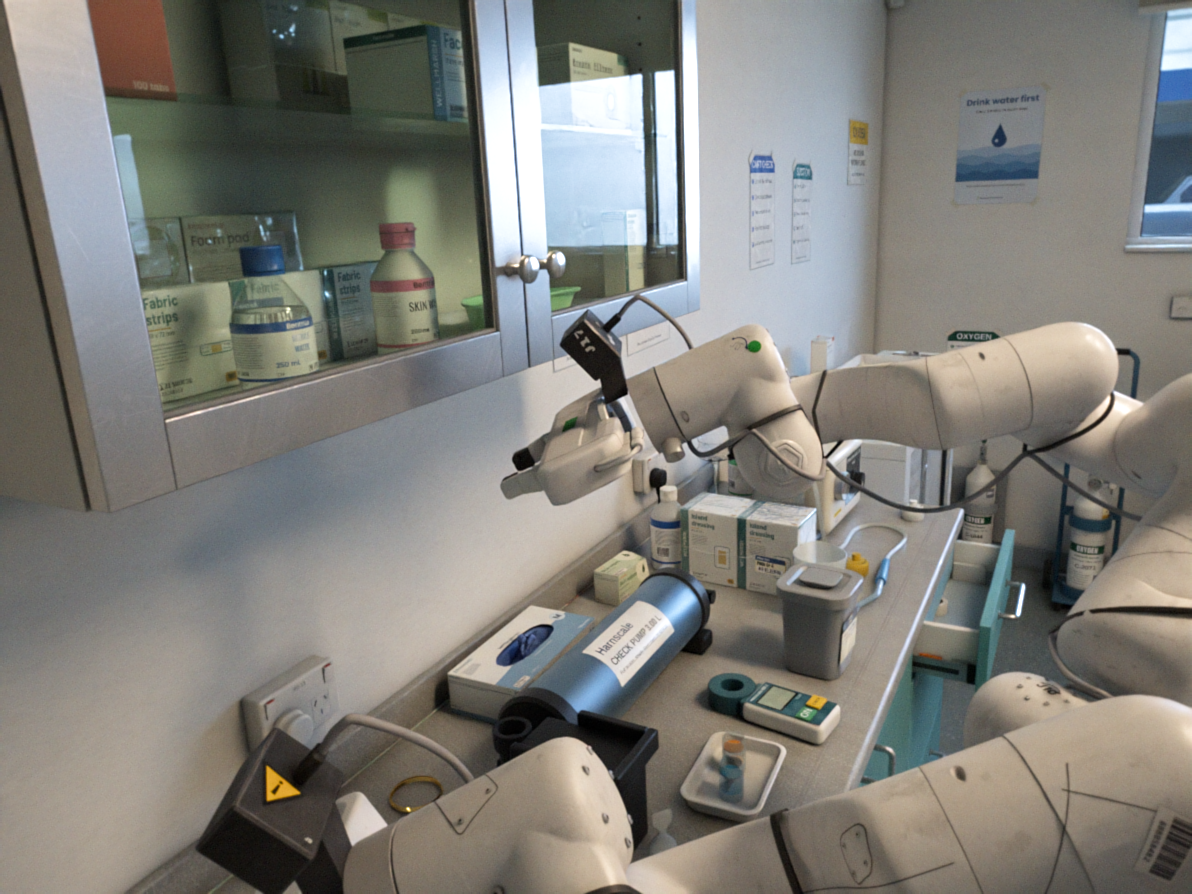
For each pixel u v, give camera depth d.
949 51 3.434
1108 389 0.754
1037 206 3.428
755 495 1.916
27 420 0.525
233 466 0.584
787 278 2.676
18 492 0.552
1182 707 0.387
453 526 1.330
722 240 2.182
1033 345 0.758
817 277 2.967
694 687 1.331
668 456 0.780
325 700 1.080
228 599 0.982
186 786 0.956
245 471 0.986
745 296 2.365
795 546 1.569
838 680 1.331
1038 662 3.057
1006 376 0.752
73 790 0.844
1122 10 3.145
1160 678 0.642
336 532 1.118
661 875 0.490
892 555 1.765
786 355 2.739
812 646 1.324
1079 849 0.363
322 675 1.072
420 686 1.267
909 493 2.404
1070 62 3.258
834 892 0.432
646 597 1.344
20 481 0.547
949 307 3.675
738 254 2.289
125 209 0.508
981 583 1.965
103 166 0.490
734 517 1.618
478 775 1.151
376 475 1.173
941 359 0.778
